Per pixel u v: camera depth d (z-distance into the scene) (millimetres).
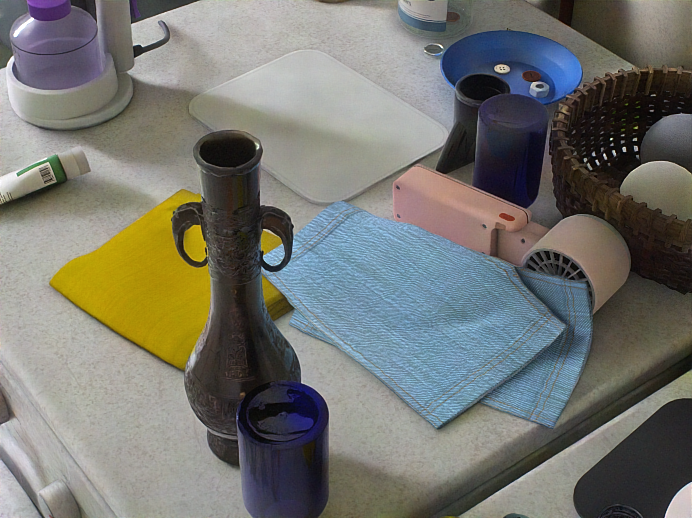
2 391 1032
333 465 893
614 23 1471
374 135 1189
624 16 1453
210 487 877
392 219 1101
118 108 1213
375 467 892
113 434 913
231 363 827
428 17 1306
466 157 1149
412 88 1256
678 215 1024
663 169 1033
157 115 1218
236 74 1273
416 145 1177
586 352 969
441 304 1006
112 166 1155
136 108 1226
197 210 773
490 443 909
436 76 1273
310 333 990
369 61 1293
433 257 1027
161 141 1185
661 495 871
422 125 1202
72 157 1119
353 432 916
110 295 1004
